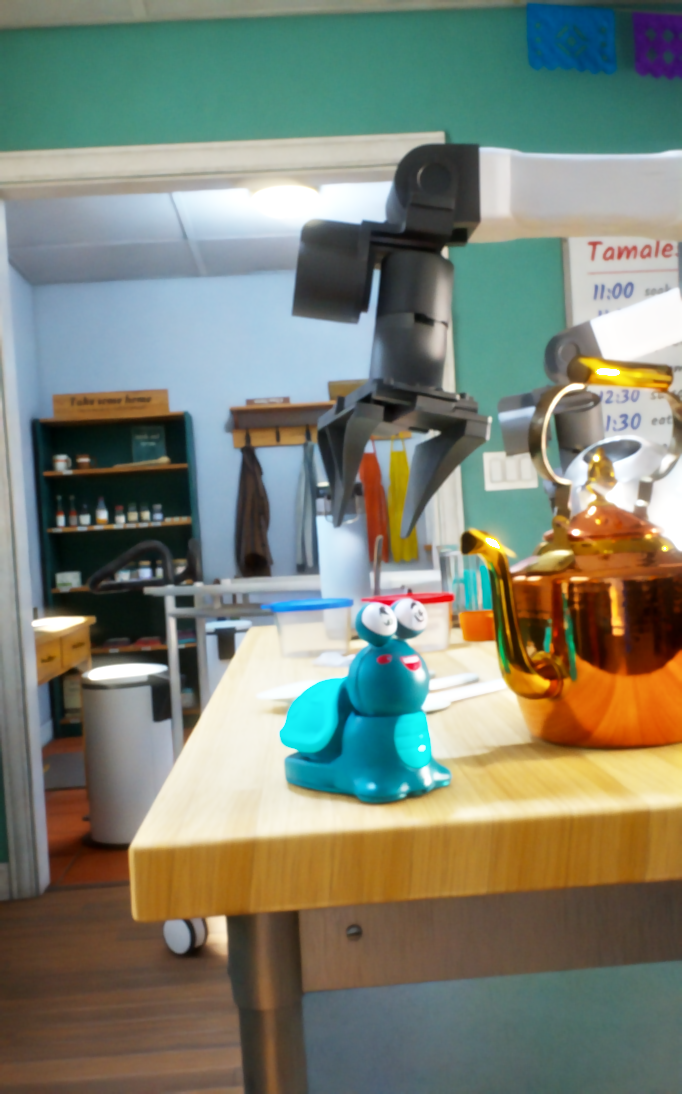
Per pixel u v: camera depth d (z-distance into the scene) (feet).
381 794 2.132
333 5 10.647
